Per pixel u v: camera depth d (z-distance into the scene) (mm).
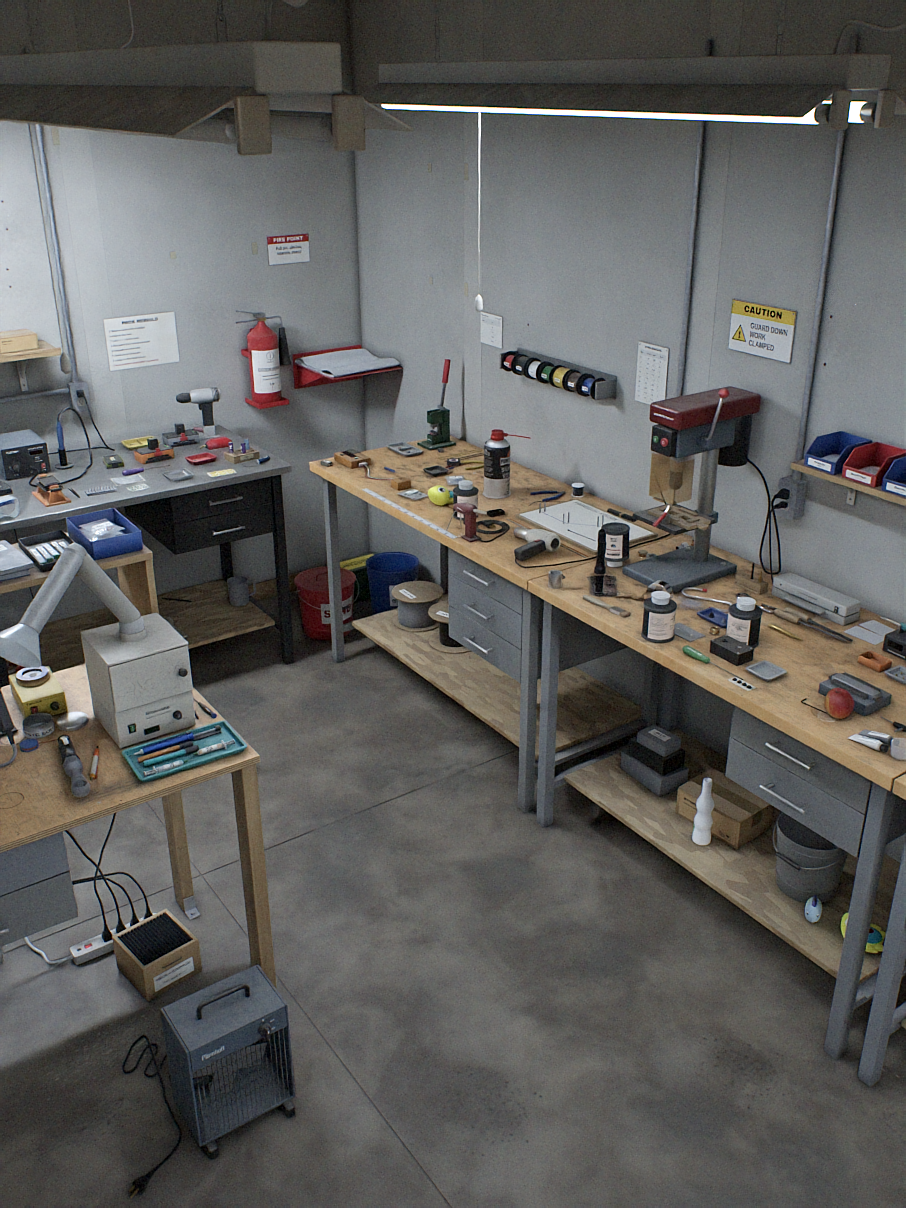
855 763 2520
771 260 3205
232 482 4304
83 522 2839
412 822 3780
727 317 3389
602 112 1877
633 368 3780
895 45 2745
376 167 4782
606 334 3849
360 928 3308
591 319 3894
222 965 3170
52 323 4409
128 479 4264
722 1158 2602
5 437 4345
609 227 3712
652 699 4024
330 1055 2877
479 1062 2857
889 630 3096
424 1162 2593
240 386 4966
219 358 4863
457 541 3697
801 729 2630
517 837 3705
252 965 2911
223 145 4557
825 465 3034
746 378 3385
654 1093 2769
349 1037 2931
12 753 2606
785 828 3223
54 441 4573
